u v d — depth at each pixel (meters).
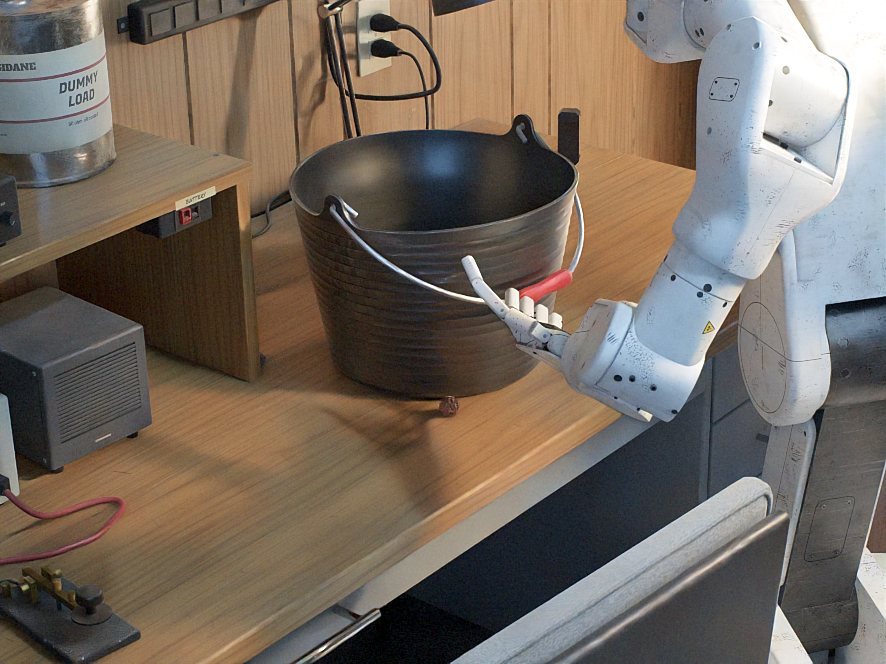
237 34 2.689
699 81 1.789
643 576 1.645
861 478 2.310
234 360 2.307
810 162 1.799
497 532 2.829
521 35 3.200
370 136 2.395
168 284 2.337
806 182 1.752
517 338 2.051
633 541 2.665
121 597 1.893
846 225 2.135
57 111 2.109
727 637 1.738
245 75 2.722
